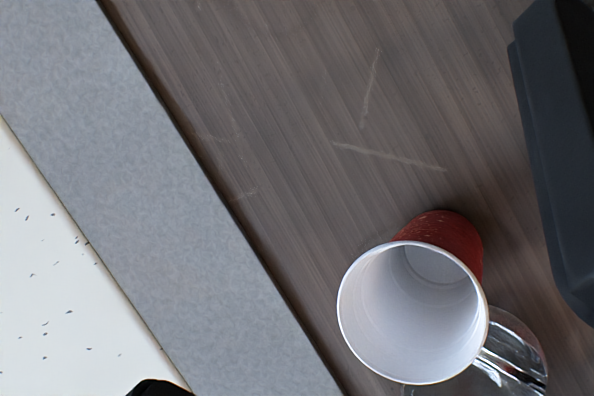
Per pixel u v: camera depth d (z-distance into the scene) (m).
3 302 0.732
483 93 0.602
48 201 0.697
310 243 0.660
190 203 0.669
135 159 0.671
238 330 0.686
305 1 0.616
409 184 0.630
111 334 0.714
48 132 0.683
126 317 0.707
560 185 0.077
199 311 0.690
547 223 0.078
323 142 0.638
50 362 0.736
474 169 0.617
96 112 0.669
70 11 0.653
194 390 0.709
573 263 0.071
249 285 0.674
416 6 0.598
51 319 0.725
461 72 0.602
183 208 0.671
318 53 0.623
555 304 0.627
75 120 0.675
